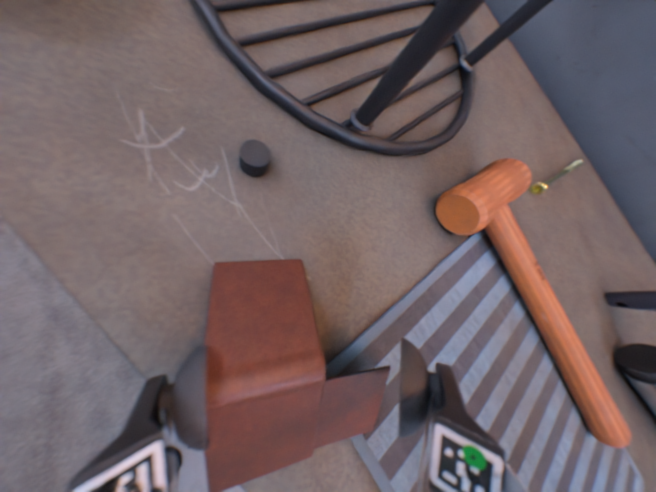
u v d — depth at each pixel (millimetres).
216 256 134
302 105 169
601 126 373
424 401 89
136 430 67
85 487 55
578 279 291
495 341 204
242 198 148
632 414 271
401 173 209
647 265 394
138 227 123
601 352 275
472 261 215
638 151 361
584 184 365
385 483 140
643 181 375
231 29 173
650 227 401
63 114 121
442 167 234
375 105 157
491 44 244
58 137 118
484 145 275
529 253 205
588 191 365
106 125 127
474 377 185
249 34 178
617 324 306
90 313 108
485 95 303
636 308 285
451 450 69
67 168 116
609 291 318
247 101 165
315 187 171
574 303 275
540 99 372
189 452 522
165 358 115
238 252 140
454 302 195
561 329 204
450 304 193
